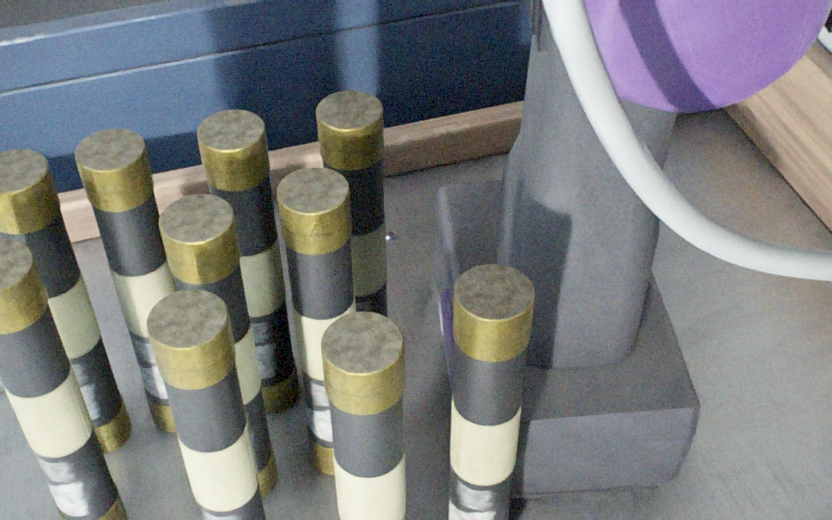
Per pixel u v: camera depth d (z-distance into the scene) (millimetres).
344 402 262
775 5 199
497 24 522
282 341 380
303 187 301
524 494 363
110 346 429
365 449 275
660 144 284
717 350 422
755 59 207
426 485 380
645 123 275
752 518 368
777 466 383
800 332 428
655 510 371
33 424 314
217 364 268
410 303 443
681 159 507
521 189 316
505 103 558
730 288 446
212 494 305
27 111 478
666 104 214
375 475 284
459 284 273
